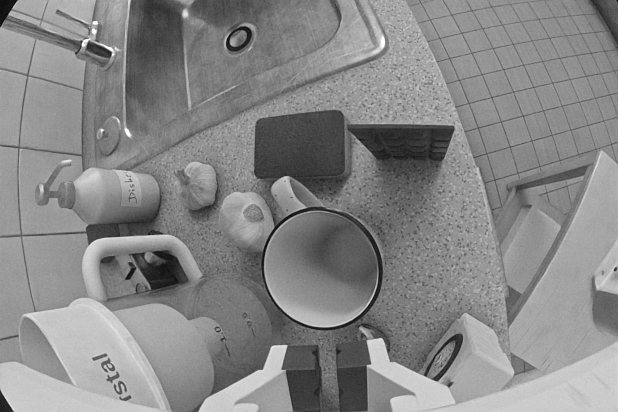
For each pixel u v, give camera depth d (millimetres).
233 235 317
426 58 303
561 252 400
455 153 296
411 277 310
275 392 75
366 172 325
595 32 860
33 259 350
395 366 75
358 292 275
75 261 433
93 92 493
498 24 1035
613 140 874
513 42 1018
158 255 360
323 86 340
